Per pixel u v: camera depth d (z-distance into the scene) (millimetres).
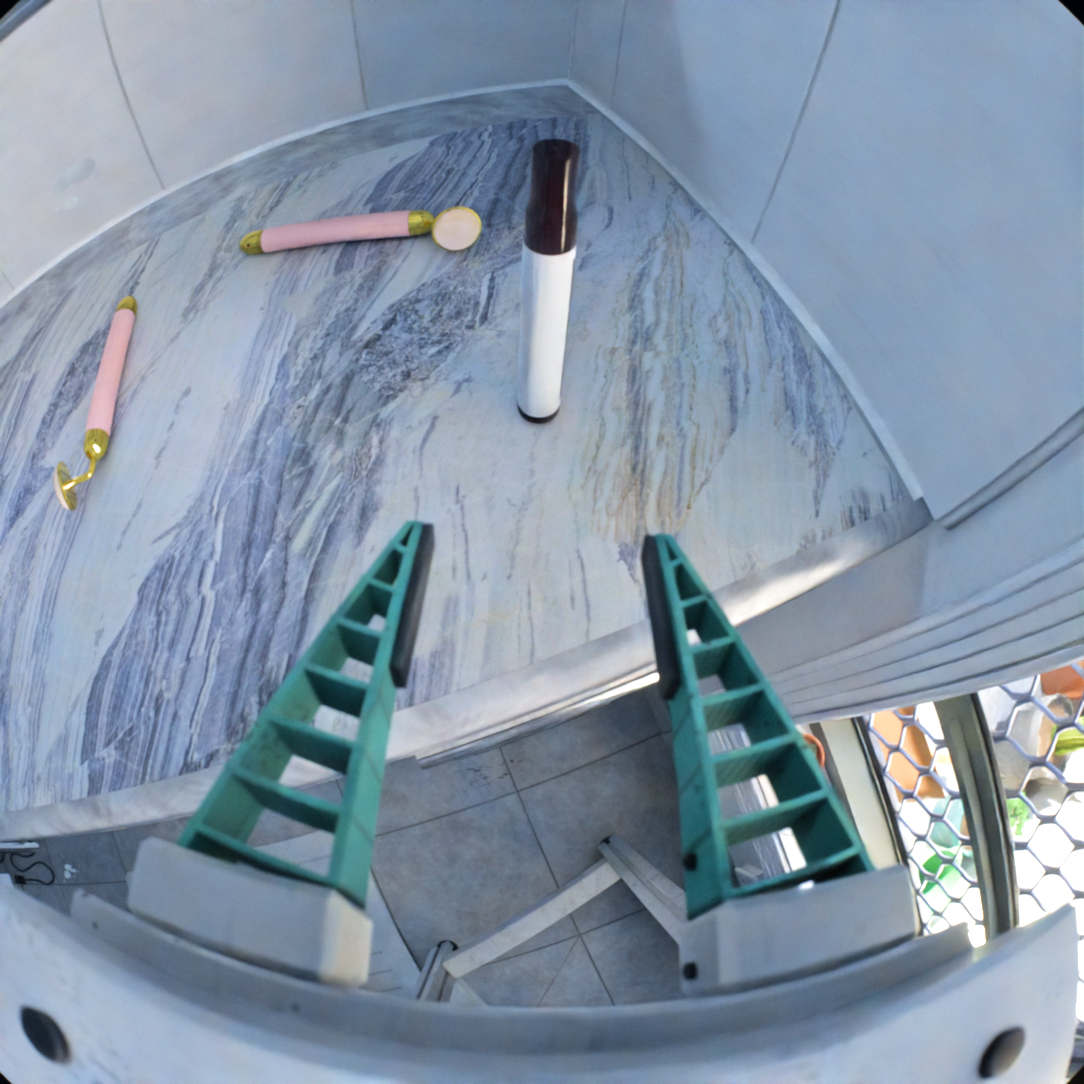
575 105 378
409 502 236
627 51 299
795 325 285
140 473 237
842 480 250
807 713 443
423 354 264
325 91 326
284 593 220
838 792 584
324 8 242
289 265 289
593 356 267
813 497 246
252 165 343
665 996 756
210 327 271
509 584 226
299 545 228
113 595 214
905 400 238
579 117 365
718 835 57
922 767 496
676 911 447
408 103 373
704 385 264
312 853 827
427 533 98
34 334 279
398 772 900
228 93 280
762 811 59
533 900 829
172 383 257
